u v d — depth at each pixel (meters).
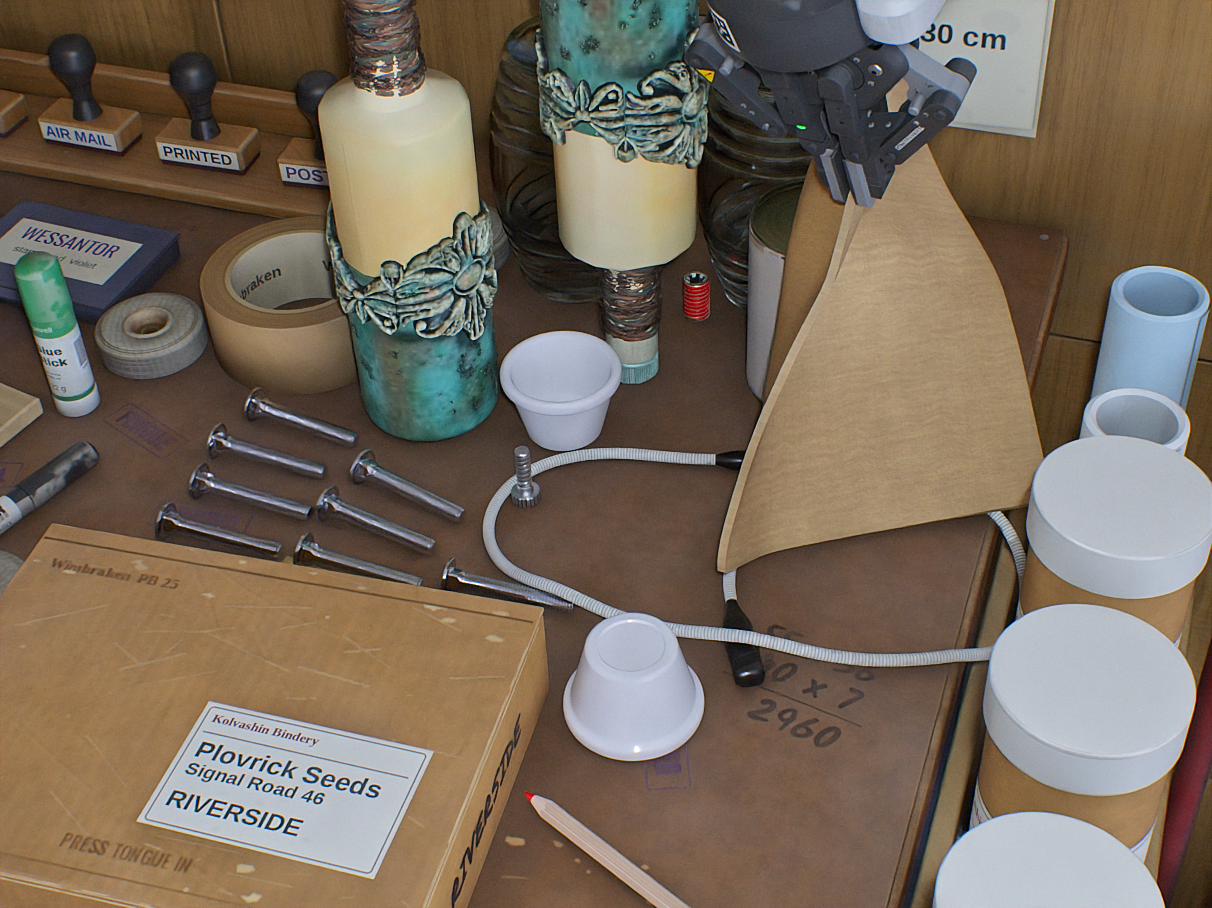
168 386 1.025
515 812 0.790
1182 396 0.880
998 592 0.941
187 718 0.766
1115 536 0.676
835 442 0.911
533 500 0.935
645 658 0.798
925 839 1.455
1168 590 0.682
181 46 1.259
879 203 0.930
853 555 0.902
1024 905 0.556
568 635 0.869
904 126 0.733
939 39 1.049
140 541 0.849
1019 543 0.909
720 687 0.840
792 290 0.858
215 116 1.214
